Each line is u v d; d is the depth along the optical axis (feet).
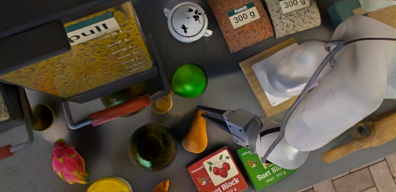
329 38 3.276
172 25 2.970
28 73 1.284
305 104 1.764
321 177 3.143
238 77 3.213
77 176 2.893
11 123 2.018
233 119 2.393
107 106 2.834
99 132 3.126
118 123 3.139
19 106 2.067
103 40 1.230
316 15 3.203
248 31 3.139
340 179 5.888
